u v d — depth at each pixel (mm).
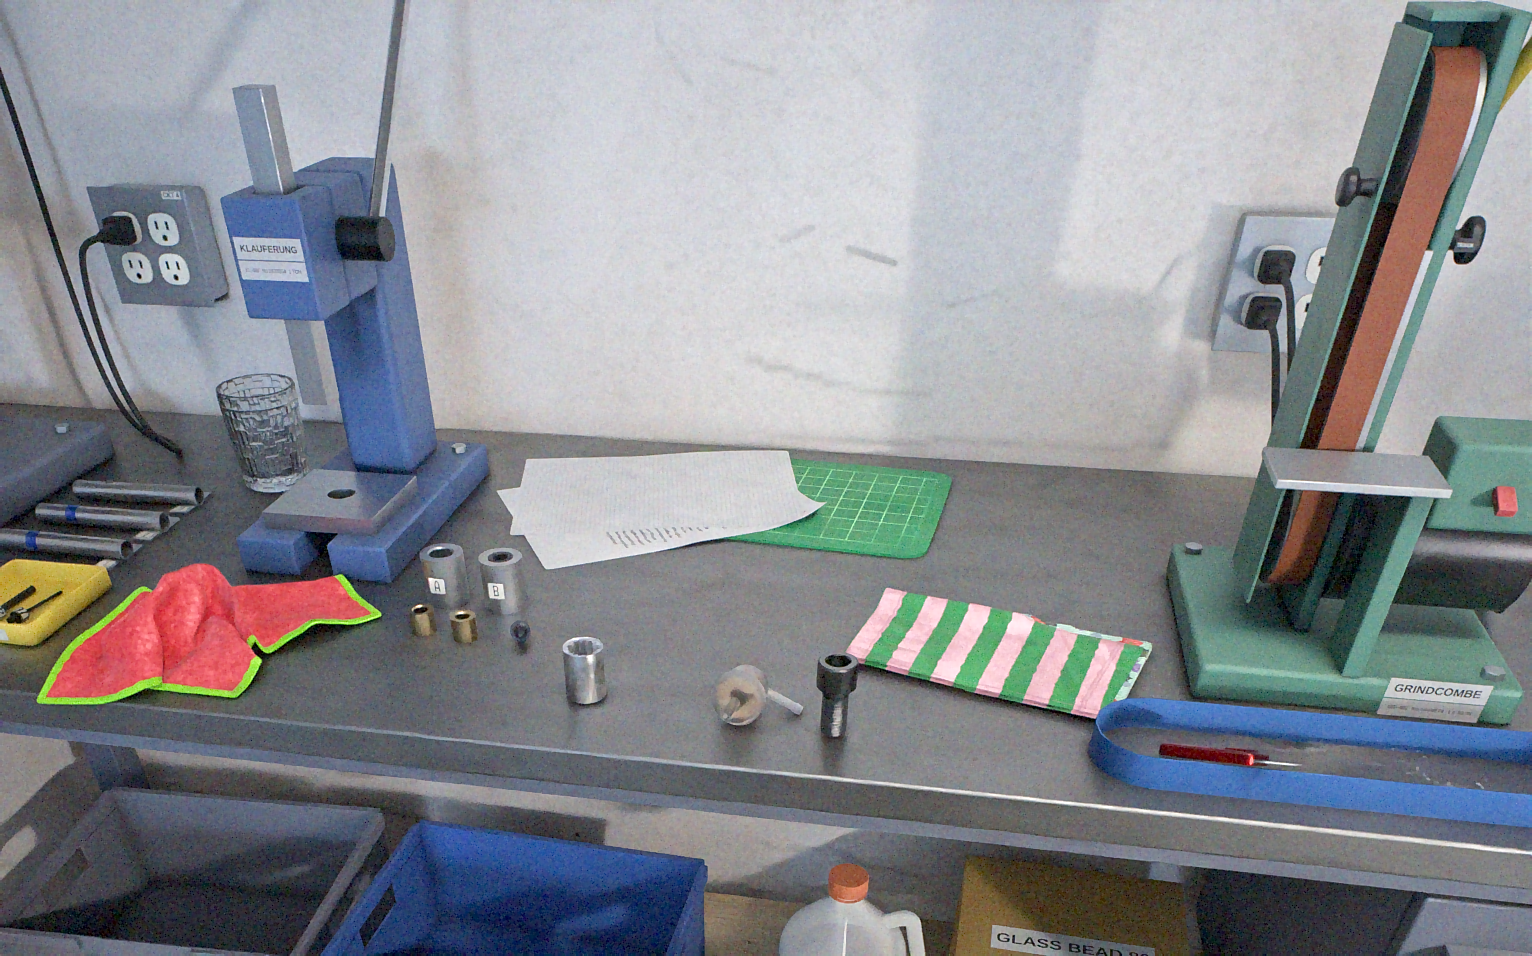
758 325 1267
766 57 1111
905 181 1153
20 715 967
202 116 1246
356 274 1035
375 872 1617
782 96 1129
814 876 1751
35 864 1771
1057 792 825
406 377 1154
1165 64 1054
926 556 1117
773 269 1229
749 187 1184
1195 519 1173
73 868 1854
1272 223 1075
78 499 1255
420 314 1333
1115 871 1634
